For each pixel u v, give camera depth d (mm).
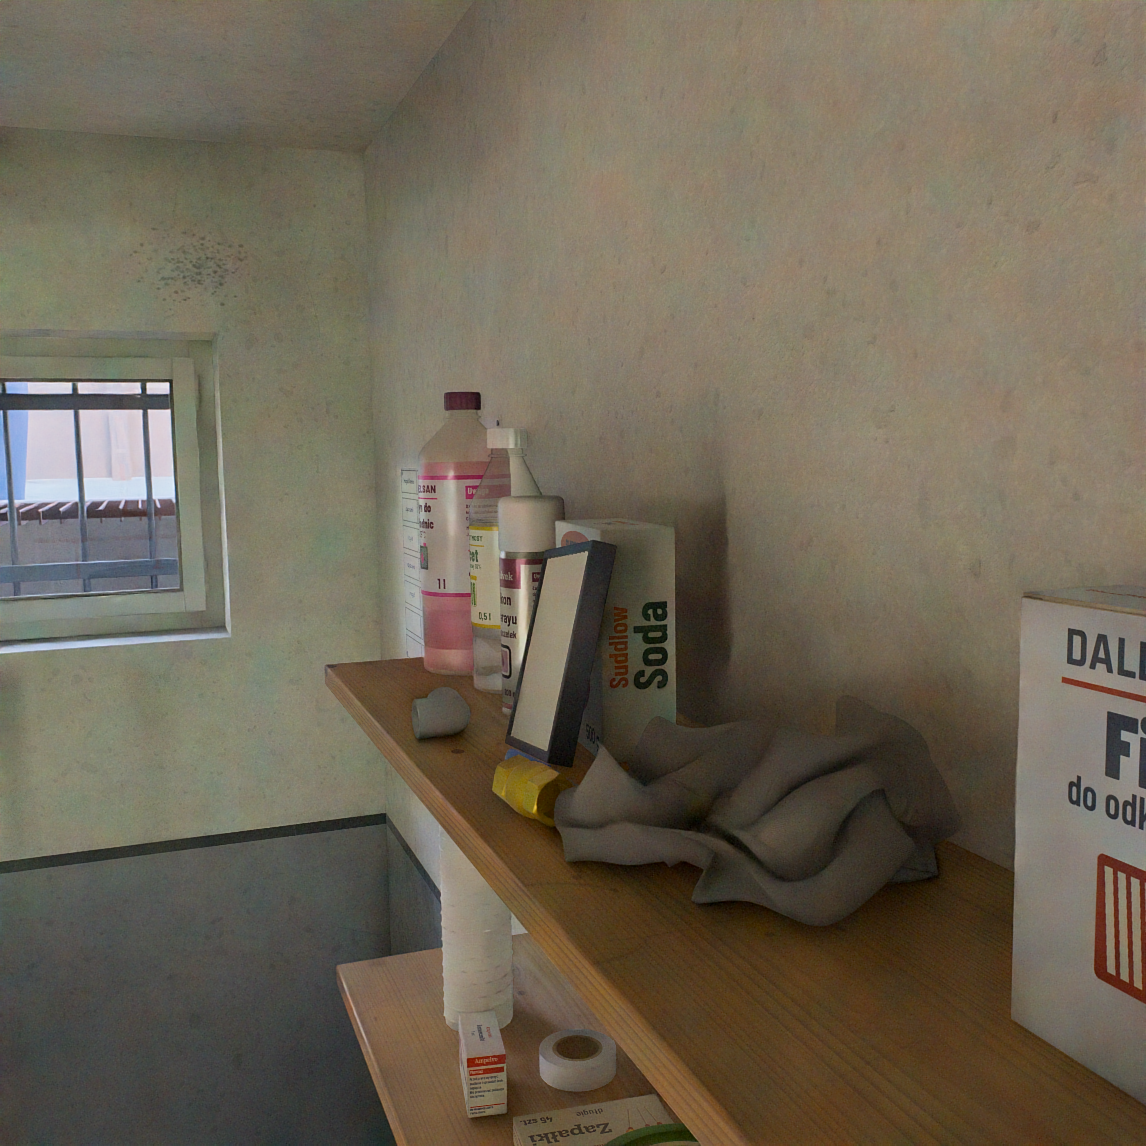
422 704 795
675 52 822
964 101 543
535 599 776
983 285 537
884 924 478
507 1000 997
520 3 1130
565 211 1044
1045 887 378
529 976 1091
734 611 783
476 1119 859
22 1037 1847
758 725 567
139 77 1510
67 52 1412
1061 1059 371
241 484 1888
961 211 549
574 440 1053
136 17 1304
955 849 565
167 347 1950
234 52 1422
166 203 1809
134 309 1807
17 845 1819
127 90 1562
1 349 1862
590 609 674
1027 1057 372
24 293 1750
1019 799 388
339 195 1900
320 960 2008
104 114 1670
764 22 707
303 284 1893
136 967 1900
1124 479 466
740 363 757
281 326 1887
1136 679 339
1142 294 453
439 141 1447
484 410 1322
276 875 1967
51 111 1651
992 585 542
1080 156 479
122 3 1263
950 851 562
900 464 603
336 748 1984
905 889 515
